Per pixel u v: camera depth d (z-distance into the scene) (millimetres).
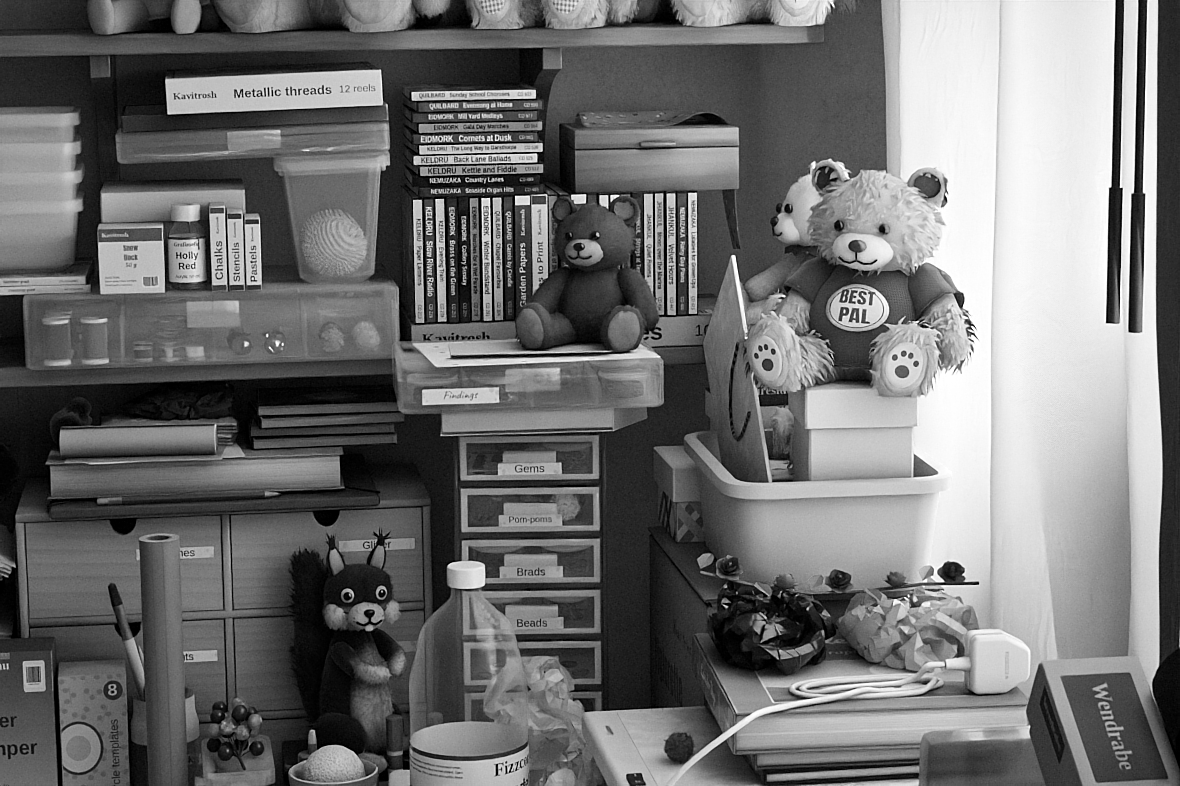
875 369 2274
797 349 2302
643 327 2504
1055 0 2137
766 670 2233
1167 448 1998
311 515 2624
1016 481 2212
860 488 2314
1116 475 2168
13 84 2768
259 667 2641
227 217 2580
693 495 2576
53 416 2643
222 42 2576
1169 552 2001
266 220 2828
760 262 2912
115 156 2748
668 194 2658
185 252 2583
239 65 2798
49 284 2585
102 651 2616
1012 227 2190
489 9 2562
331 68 2632
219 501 2578
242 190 2631
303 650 2577
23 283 2581
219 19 2708
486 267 2644
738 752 2116
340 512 2628
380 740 2570
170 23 2616
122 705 2564
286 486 2608
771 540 2326
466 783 2304
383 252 2851
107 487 2587
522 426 2475
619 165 2652
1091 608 2200
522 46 2618
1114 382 2161
